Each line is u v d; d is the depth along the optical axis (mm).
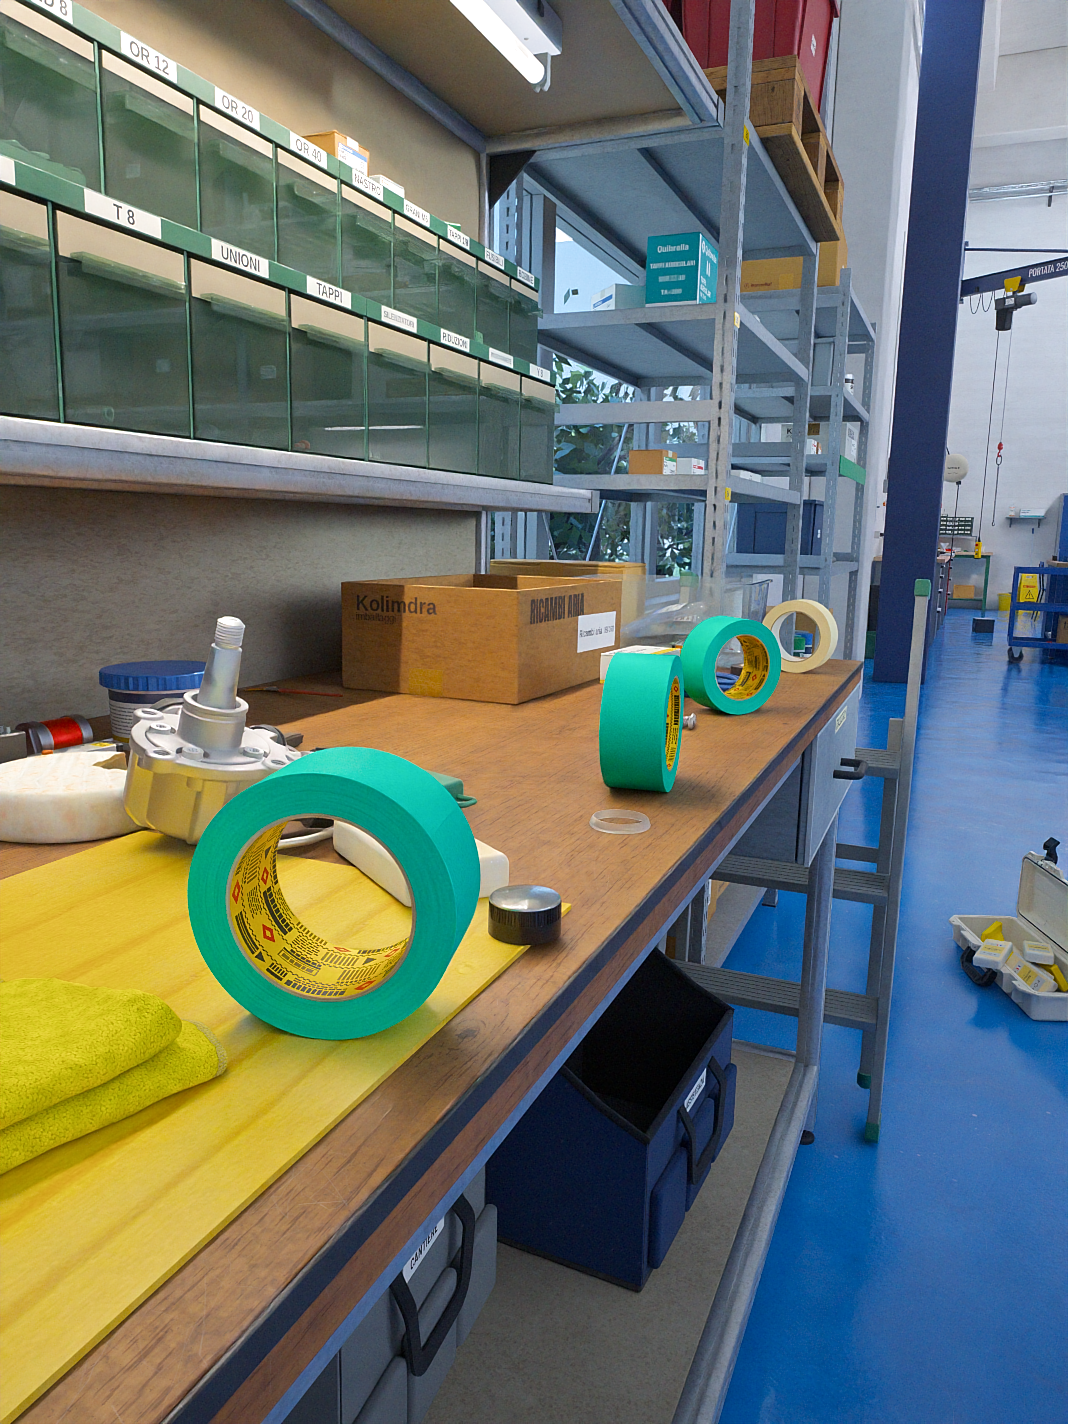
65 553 1079
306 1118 365
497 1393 1141
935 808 4251
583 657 1429
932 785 4644
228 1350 265
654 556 3816
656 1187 1292
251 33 1272
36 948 505
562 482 2186
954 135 7167
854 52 6076
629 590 1972
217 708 648
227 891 415
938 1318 1475
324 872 624
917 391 7507
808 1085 1791
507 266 1711
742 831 978
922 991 2536
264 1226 313
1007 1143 1905
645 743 793
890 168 6094
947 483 16223
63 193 850
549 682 1330
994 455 15900
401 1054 410
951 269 7300
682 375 2930
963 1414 1314
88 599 1113
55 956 496
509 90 1644
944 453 7509
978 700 7104
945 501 16274
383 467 1208
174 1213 313
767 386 3704
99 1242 300
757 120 2029
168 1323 274
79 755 779
